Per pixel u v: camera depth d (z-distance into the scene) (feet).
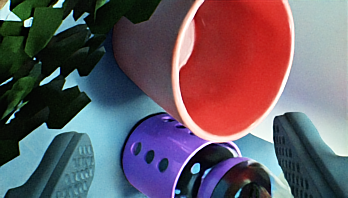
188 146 0.852
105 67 0.847
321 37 1.017
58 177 0.291
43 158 0.322
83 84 0.813
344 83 0.957
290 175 0.360
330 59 0.985
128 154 0.920
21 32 0.166
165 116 0.986
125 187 0.984
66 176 0.303
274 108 1.122
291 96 1.064
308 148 0.341
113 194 0.956
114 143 0.922
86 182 0.355
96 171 0.897
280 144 0.405
